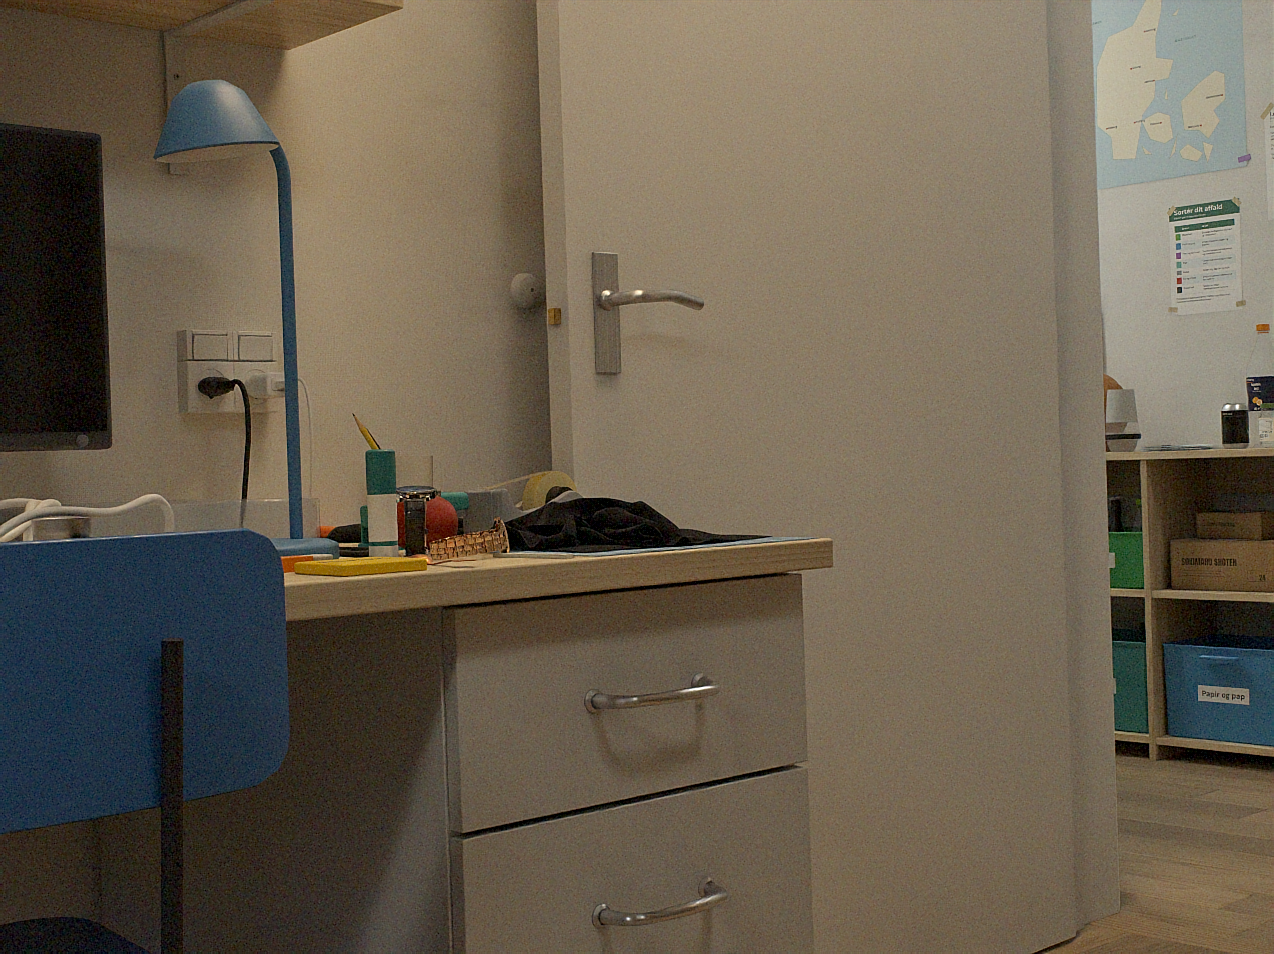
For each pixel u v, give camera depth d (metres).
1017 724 2.803
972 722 2.716
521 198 2.325
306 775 1.578
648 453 2.228
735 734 1.626
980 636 2.735
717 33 2.334
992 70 2.787
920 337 2.639
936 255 2.672
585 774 1.502
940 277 2.678
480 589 1.390
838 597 2.491
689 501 2.280
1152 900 3.156
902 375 2.606
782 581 1.673
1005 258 2.803
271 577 1.160
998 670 2.768
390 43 2.187
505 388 2.301
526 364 2.326
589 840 1.503
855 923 2.504
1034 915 2.827
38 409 1.723
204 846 1.719
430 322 2.221
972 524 2.725
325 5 1.886
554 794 1.478
